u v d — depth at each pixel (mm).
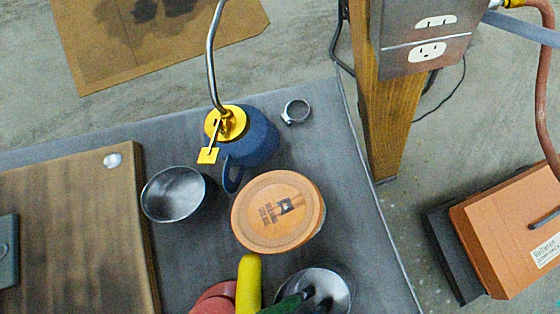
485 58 1664
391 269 401
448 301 1077
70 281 218
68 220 235
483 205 921
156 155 313
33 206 223
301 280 339
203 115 359
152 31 931
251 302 264
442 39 254
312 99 447
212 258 303
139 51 886
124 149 286
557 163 602
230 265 310
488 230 893
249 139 329
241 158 329
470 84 1555
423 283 1067
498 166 1436
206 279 291
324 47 1268
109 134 293
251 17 1149
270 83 1096
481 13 245
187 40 986
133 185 279
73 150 268
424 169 1269
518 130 1571
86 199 250
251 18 1147
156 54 913
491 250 869
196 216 301
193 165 331
